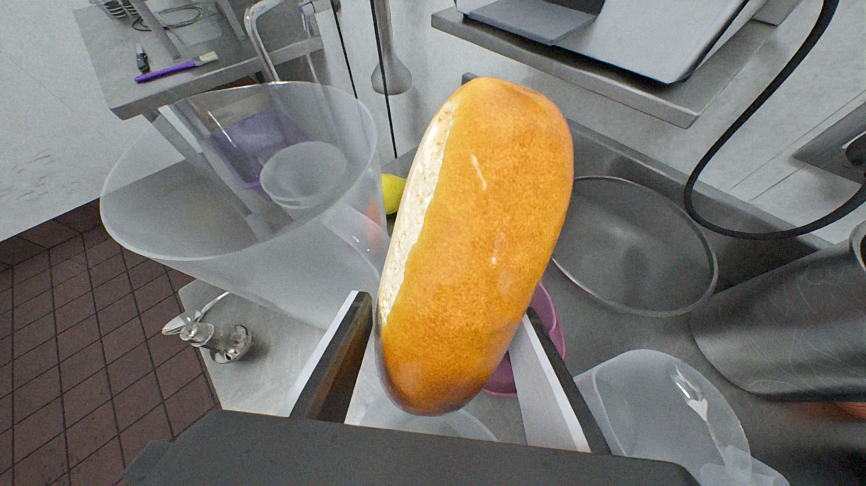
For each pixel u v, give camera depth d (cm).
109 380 112.0
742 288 29.0
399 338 9.5
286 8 90.8
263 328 34.8
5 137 117.9
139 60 77.6
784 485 25.3
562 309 35.2
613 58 18.9
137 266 142.6
